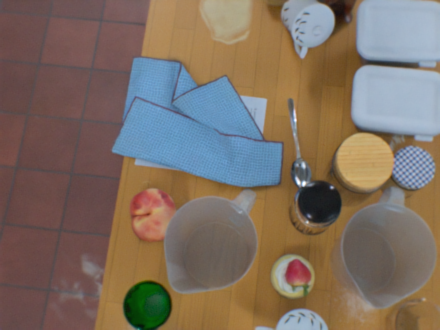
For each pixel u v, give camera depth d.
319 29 1.044
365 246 1.035
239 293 1.019
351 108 1.107
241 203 1.063
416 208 1.052
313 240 1.041
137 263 1.038
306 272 0.963
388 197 1.058
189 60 1.143
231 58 1.142
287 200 1.062
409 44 1.029
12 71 2.077
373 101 1.001
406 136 1.089
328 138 1.092
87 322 1.834
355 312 1.005
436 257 1.027
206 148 1.087
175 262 1.037
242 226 1.051
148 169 1.085
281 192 1.066
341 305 1.009
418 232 1.040
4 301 1.859
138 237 1.006
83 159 1.981
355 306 1.008
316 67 1.132
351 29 1.152
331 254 1.033
